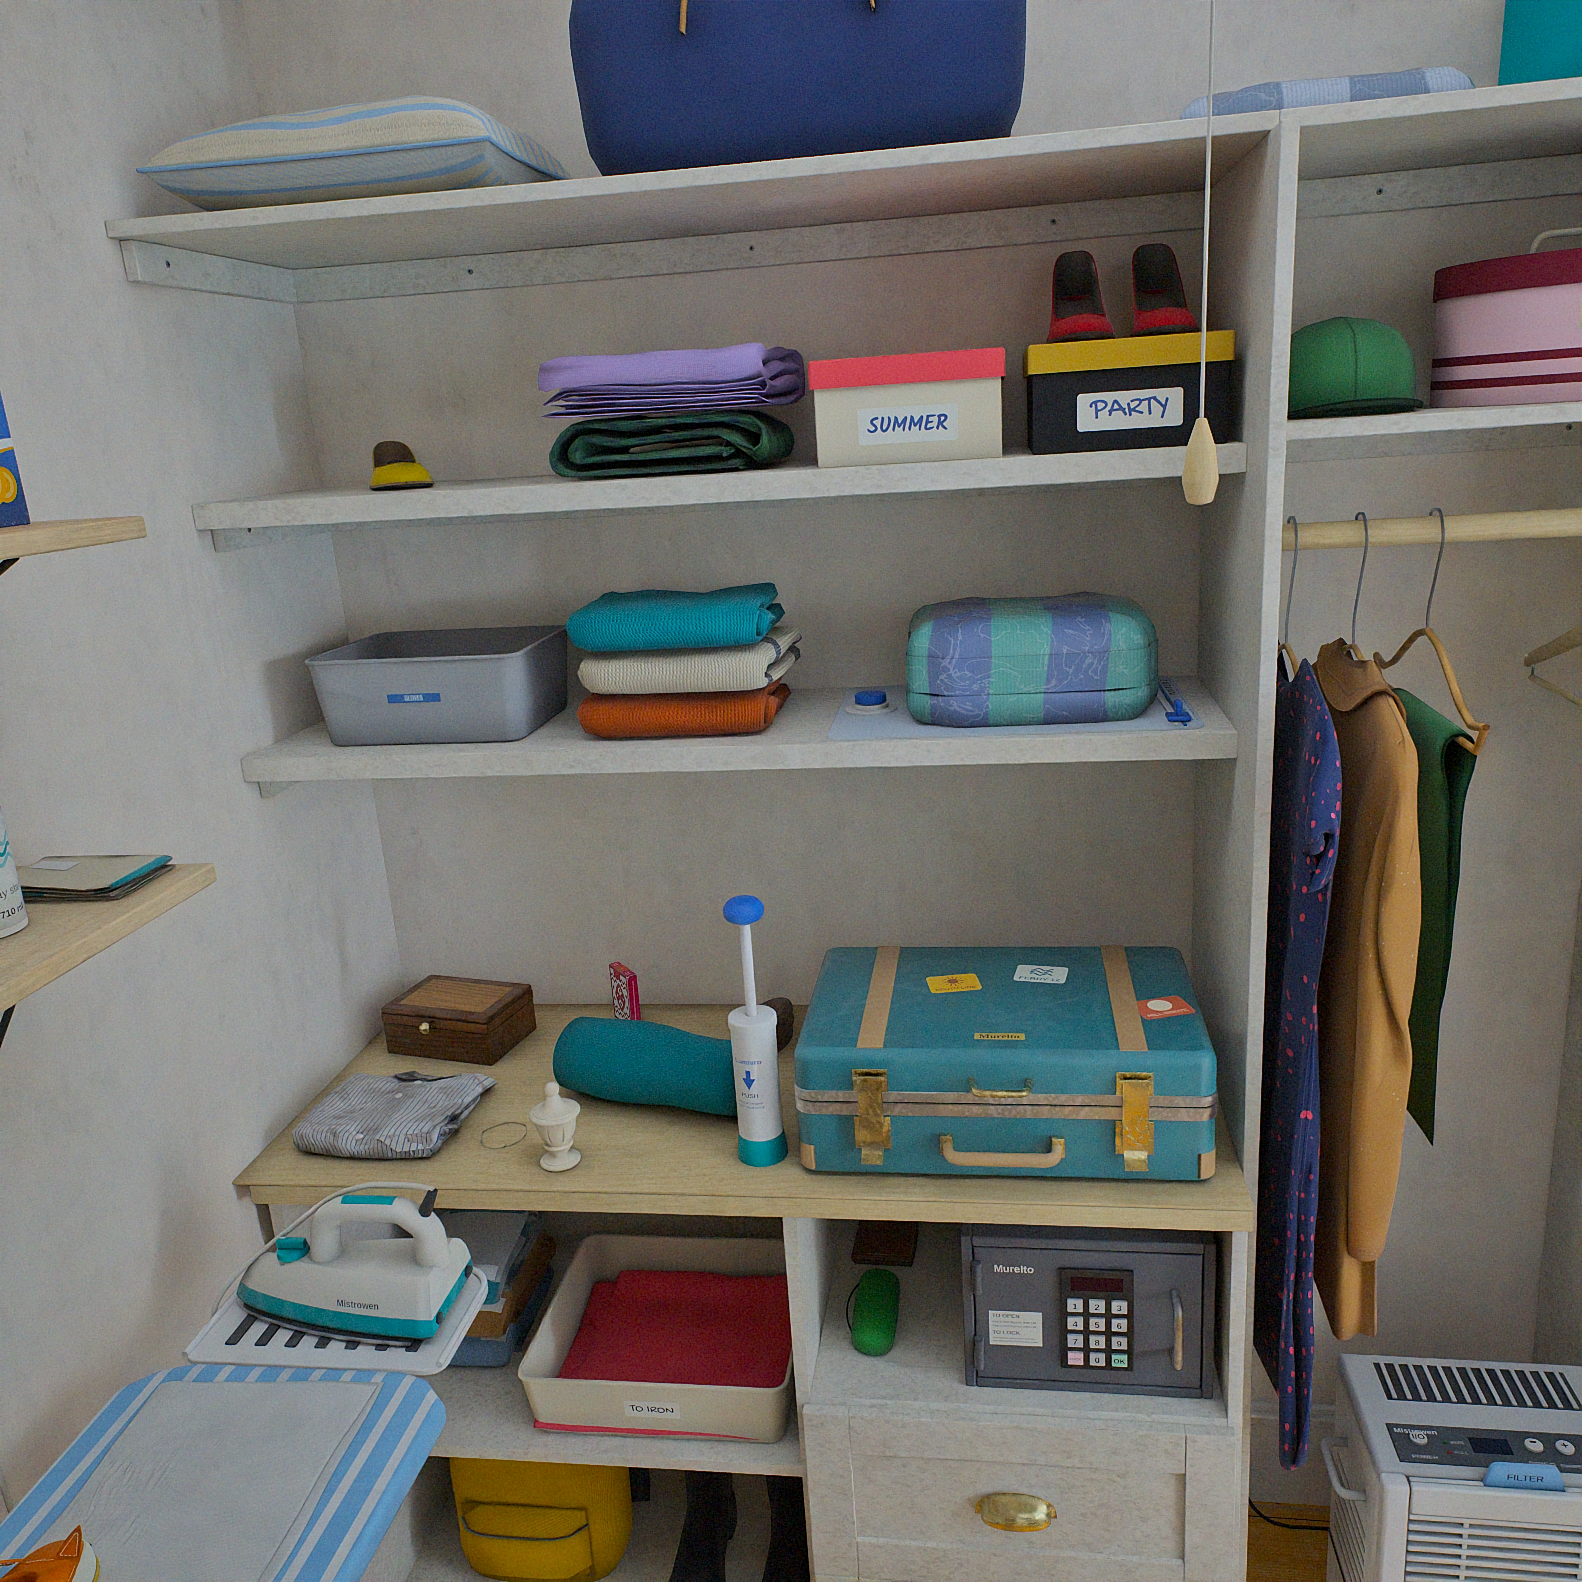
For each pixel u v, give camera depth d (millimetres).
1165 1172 1565
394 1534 2056
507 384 1899
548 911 2131
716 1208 1621
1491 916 1918
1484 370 1470
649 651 1696
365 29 1791
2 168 1365
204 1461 1277
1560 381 1419
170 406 1624
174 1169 1601
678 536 1927
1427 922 1541
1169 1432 1638
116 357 1529
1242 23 1646
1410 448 1739
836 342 1819
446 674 1719
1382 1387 1751
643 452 1799
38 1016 1384
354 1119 1777
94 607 1481
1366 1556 1694
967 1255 1662
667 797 2046
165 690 1601
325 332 1915
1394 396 1503
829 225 1761
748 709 1674
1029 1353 1691
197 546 1671
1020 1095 1525
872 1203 1588
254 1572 1148
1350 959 1495
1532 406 1367
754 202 1545
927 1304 1879
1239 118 1324
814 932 2076
